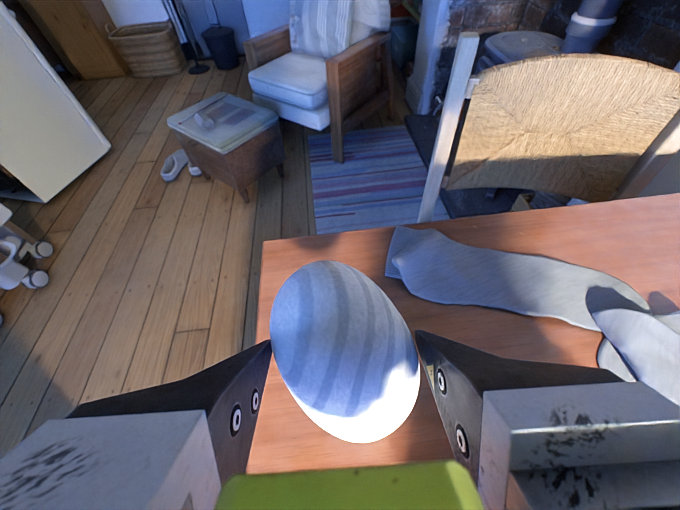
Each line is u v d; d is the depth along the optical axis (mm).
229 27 2406
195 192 1519
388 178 1499
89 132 1646
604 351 220
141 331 1051
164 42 2340
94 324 1076
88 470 54
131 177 1628
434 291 258
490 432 65
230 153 1198
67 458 57
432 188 618
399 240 296
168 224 1382
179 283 1170
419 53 1716
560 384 71
